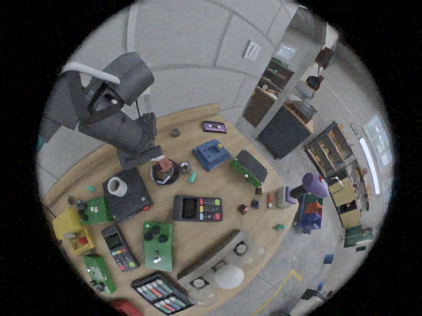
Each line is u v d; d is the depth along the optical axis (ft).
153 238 0.520
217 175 1.049
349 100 2.775
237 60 0.896
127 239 0.500
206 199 0.843
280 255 2.970
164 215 0.725
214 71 0.916
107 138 0.292
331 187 6.114
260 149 5.991
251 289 1.917
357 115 2.609
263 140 5.972
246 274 0.571
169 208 0.768
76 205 0.339
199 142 1.200
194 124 1.335
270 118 4.837
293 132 4.250
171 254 0.497
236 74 1.125
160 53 0.441
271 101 5.134
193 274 0.451
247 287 1.986
